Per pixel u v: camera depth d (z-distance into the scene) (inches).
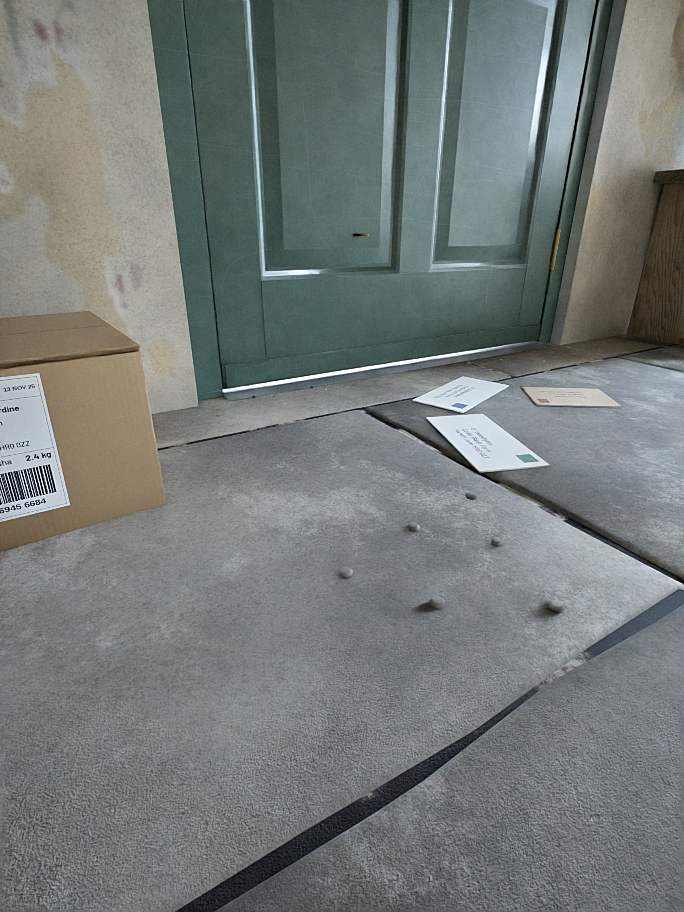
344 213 39.30
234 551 20.78
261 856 10.90
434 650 15.98
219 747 12.98
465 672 15.19
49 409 19.78
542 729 13.49
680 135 54.54
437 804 11.74
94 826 11.27
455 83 40.25
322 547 21.05
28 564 19.90
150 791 11.97
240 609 17.65
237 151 33.54
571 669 15.57
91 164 28.64
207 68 30.93
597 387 42.31
